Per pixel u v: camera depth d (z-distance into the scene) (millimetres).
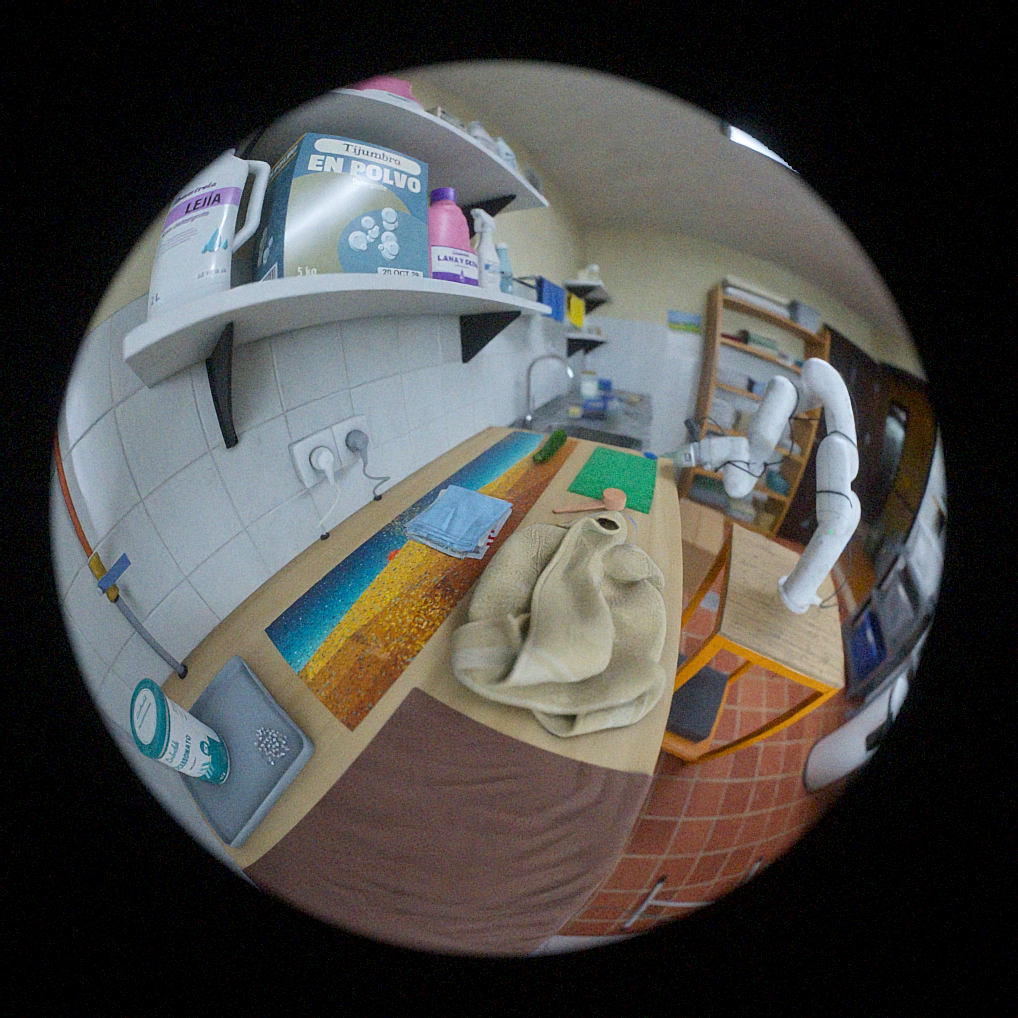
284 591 384
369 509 589
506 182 351
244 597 358
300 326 318
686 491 1999
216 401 252
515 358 1076
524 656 223
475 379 872
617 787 163
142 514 161
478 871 92
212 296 89
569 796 164
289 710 220
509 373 1065
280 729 193
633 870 272
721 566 732
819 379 252
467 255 420
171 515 215
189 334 98
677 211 814
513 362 1070
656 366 1959
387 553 469
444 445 826
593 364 2231
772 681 819
